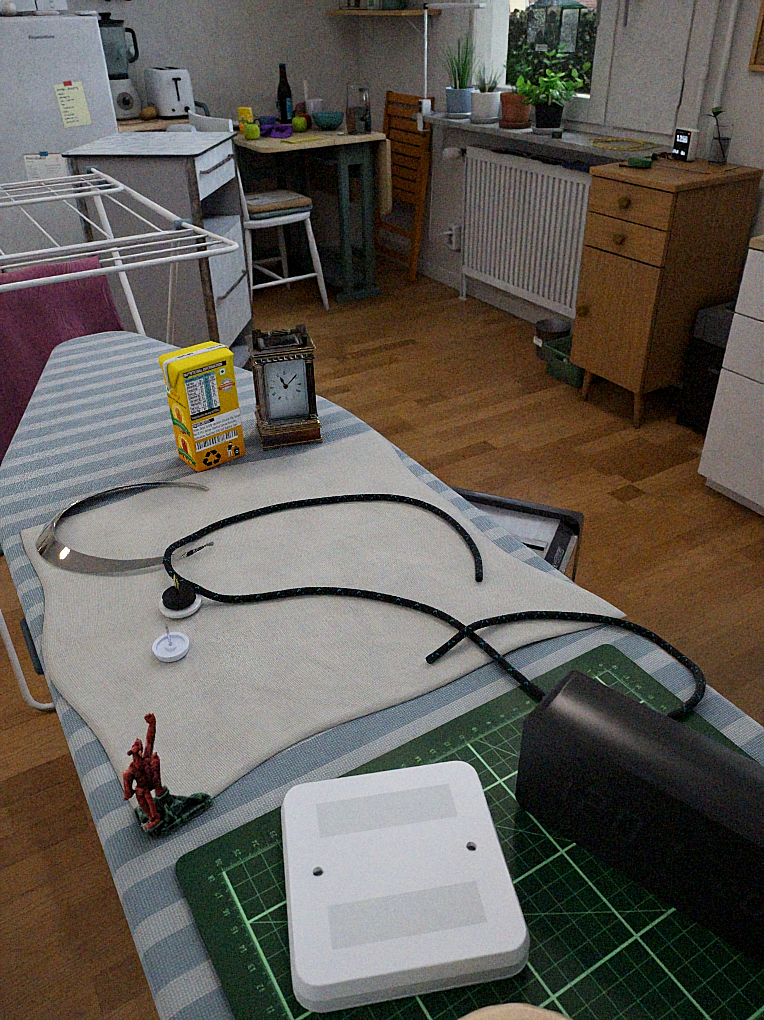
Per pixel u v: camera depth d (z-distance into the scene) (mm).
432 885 363
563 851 397
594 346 2676
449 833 385
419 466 731
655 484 2392
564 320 3391
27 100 2931
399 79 3896
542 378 3059
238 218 2837
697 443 2601
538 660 515
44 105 2966
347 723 474
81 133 3071
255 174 3756
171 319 1614
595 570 2044
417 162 3887
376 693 493
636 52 2717
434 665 512
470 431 2702
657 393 2926
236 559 613
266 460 742
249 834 409
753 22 2327
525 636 532
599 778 367
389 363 3211
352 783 410
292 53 3955
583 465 2495
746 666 1746
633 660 514
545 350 3052
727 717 472
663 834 355
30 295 1091
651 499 2322
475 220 3548
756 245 1945
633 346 2526
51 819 1454
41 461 751
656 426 2707
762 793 341
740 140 2470
